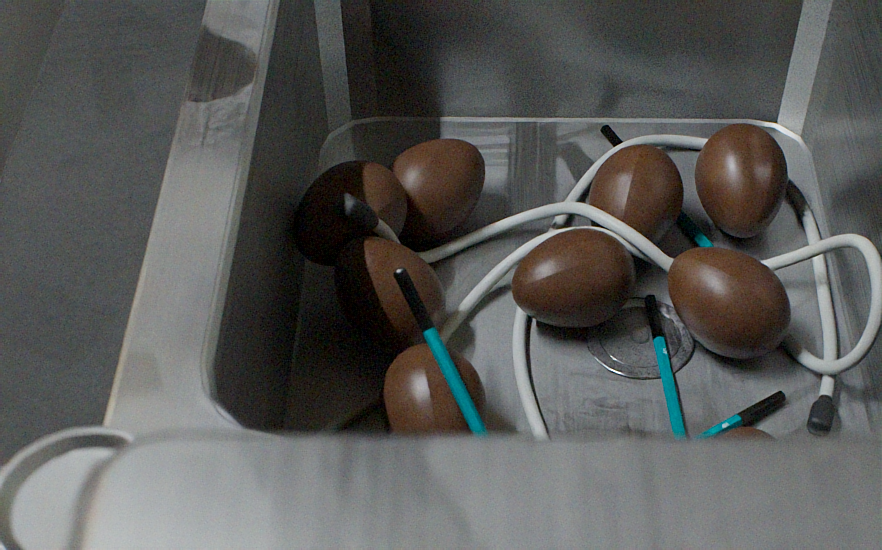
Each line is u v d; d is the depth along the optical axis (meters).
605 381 0.769
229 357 0.589
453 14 0.853
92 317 0.570
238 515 0.231
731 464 0.238
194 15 0.711
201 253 0.592
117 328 0.566
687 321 0.759
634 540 0.228
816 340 0.790
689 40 0.868
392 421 0.699
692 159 0.894
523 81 0.895
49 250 0.596
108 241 0.600
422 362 0.698
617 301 0.765
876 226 0.742
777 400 0.752
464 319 0.799
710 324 0.746
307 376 0.770
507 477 0.236
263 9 0.711
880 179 0.735
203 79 0.672
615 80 0.894
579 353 0.782
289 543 0.227
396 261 0.737
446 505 0.232
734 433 0.683
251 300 0.643
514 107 0.912
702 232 0.849
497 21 0.857
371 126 0.914
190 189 0.619
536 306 0.757
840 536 0.229
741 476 0.237
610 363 0.775
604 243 0.759
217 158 0.633
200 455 0.239
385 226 0.755
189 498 0.233
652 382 0.768
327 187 0.758
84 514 0.240
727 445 0.241
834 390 0.765
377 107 0.912
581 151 0.899
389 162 0.890
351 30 0.859
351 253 0.735
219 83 0.670
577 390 0.764
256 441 0.241
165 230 0.602
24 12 1.264
